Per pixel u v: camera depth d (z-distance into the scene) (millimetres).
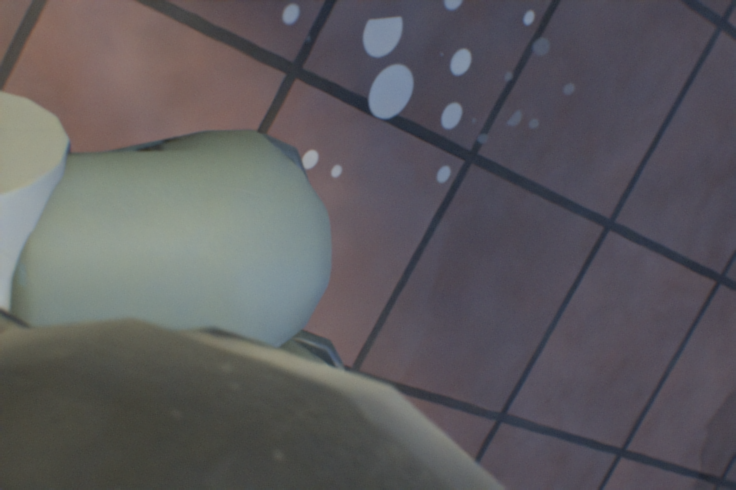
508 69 872
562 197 950
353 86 806
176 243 130
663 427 1136
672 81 967
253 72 761
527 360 999
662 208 1018
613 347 1052
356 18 787
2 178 126
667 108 976
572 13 884
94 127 718
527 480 1058
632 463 1131
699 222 1051
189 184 132
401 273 890
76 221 129
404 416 52
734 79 1006
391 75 816
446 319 932
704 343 1121
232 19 740
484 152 889
